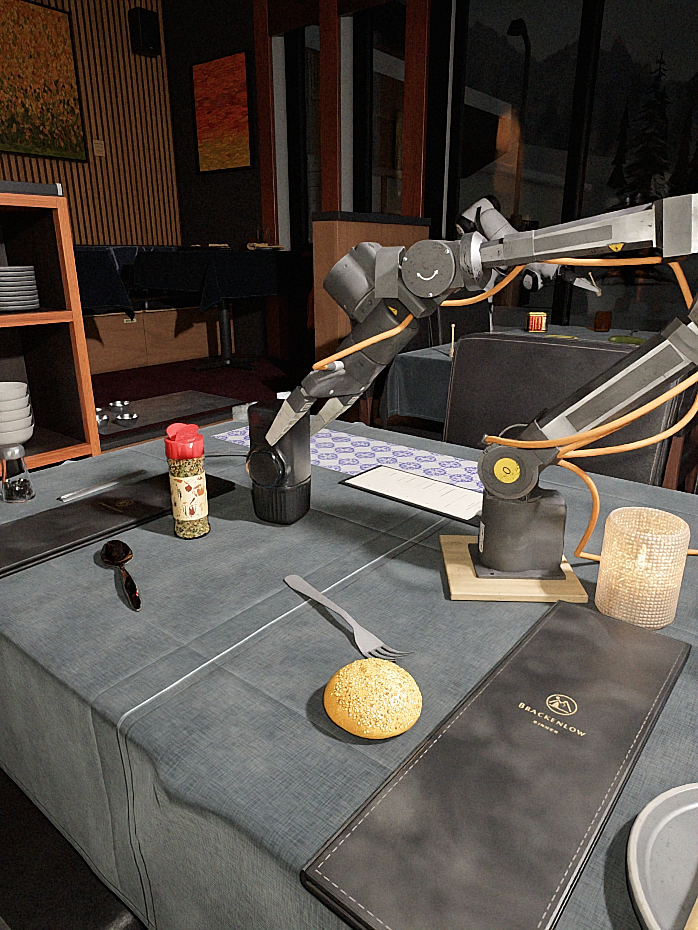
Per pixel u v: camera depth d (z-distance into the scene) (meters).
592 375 1.150
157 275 3.914
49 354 1.982
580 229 0.556
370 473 1.001
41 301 1.928
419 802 0.393
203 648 0.567
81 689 0.517
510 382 1.256
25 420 1.897
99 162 4.295
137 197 4.577
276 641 0.577
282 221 4.339
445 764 0.422
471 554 0.715
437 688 0.515
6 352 2.055
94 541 0.770
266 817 0.397
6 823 0.706
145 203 4.620
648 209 0.529
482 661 0.549
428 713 0.487
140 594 0.657
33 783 0.662
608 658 0.533
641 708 0.474
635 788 0.419
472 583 0.660
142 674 0.532
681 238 0.507
